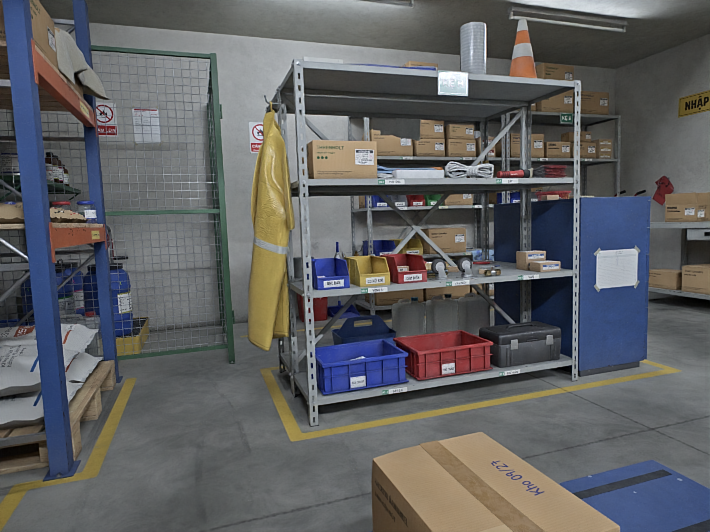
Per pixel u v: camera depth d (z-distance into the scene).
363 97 2.539
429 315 3.133
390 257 2.311
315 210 4.618
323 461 1.815
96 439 2.074
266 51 4.353
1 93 2.259
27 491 1.676
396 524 0.954
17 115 1.640
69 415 1.981
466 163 5.019
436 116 3.120
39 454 1.909
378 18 4.004
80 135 3.934
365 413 2.254
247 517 1.484
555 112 4.797
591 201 2.564
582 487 1.334
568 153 4.919
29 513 1.545
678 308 4.411
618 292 2.677
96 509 1.554
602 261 2.621
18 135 1.645
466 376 2.371
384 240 4.647
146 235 4.155
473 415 2.188
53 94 2.023
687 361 2.861
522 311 2.949
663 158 5.144
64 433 1.765
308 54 4.477
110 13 3.740
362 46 4.634
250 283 2.379
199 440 2.029
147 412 2.358
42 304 1.709
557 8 3.930
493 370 2.449
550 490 0.914
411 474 0.989
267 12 3.818
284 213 2.269
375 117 3.005
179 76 4.137
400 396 2.455
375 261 2.377
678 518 1.186
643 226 2.697
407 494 0.916
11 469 1.807
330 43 4.528
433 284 2.269
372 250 4.280
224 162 4.314
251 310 2.383
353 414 2.247
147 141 4.096
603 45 4.837
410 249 4.431
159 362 3.227
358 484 1.648
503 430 2.025
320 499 1.567
